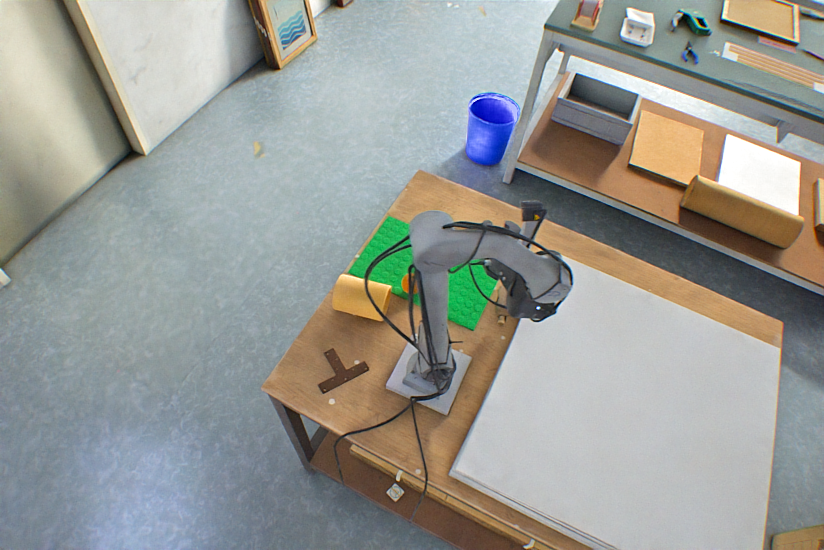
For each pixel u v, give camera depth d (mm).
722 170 2302
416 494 1545
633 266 1291
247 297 2136
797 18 1881
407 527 1635
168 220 2378
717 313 1211
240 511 1657
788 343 2012
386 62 3121
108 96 2363
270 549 1591
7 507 1636
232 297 2135
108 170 2565
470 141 2526
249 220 2374
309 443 1505
